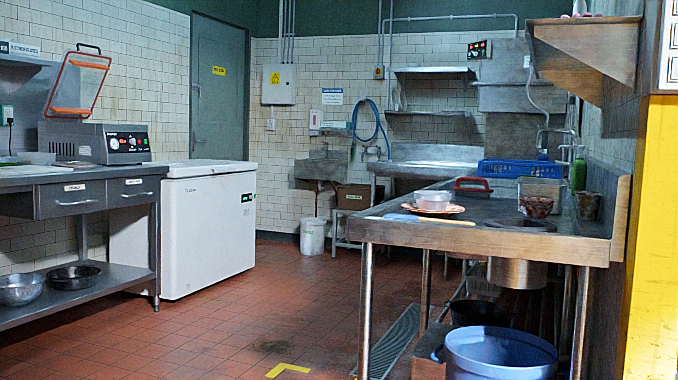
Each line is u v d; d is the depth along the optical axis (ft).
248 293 12.098
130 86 12.491
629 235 4.006
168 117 13.812
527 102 12.574
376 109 16.129
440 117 15.595
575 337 4.423
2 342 8.869
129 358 8.477
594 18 4.168
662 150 3.592
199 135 15.288
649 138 3.614
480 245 4.535
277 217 17.803
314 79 16.918
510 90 12.689
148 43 12.938
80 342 9.017
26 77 9.543
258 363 8.484
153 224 10.468
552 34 4.434
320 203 17.198
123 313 10.502
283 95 17.005
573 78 7.203
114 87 12.036
